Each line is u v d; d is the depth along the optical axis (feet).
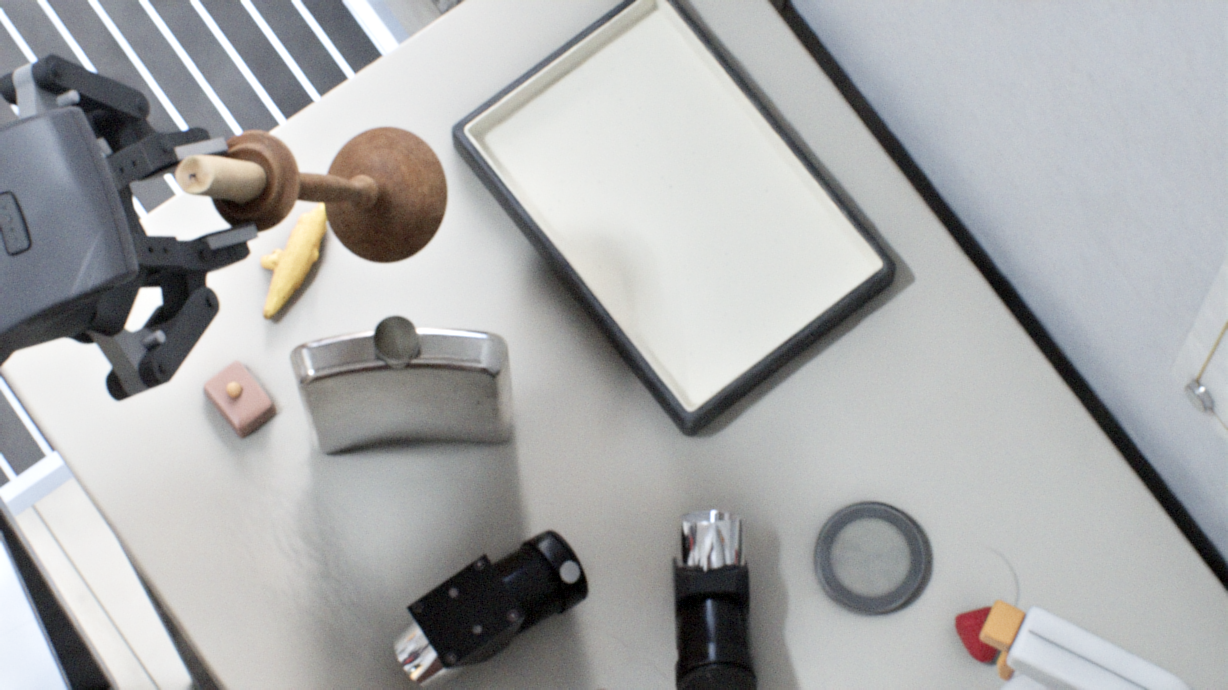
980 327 5.818
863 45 5.915
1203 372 5.218
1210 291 4.987
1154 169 5.058
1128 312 5.537
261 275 5.833
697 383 5.765
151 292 5.823
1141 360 5.621
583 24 5.964
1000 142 5.590
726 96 5.908
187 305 4.637
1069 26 5.015
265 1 8.777
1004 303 6.087
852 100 6.160
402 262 5.841
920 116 5.874
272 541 5.705
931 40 5.588
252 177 4.772
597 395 5.779
